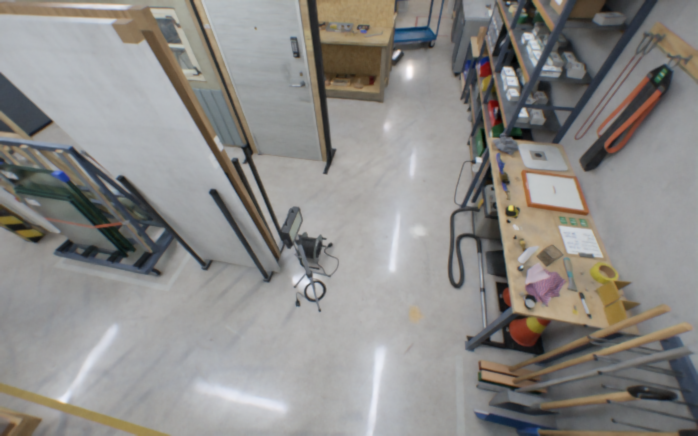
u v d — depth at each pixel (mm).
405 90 4605
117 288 2566
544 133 2585
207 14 2460
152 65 1028
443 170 3396
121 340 2278
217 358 2171
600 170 1794
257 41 2556
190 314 2393
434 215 2972
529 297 1456
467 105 4267
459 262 2582
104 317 2401
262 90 2946
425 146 3691
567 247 1665
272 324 2318
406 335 2230
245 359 2160
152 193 1832
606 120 1667
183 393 2032
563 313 1432
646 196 1438
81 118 1357
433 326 2267
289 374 2086
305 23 2350
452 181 3275
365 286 2499
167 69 1189
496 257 2635
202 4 2417
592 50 2057
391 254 2694
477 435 1831
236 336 2268
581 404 1275
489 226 2551
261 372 2100
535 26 2499
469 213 2973
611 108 1778
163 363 2161
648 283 1358
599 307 1444
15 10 1114
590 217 1801
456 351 2146
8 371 2162
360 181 3325
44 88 1241
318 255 2579
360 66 4560
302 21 2368
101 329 2339
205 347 2224
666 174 1348
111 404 2005
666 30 1443
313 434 1862
